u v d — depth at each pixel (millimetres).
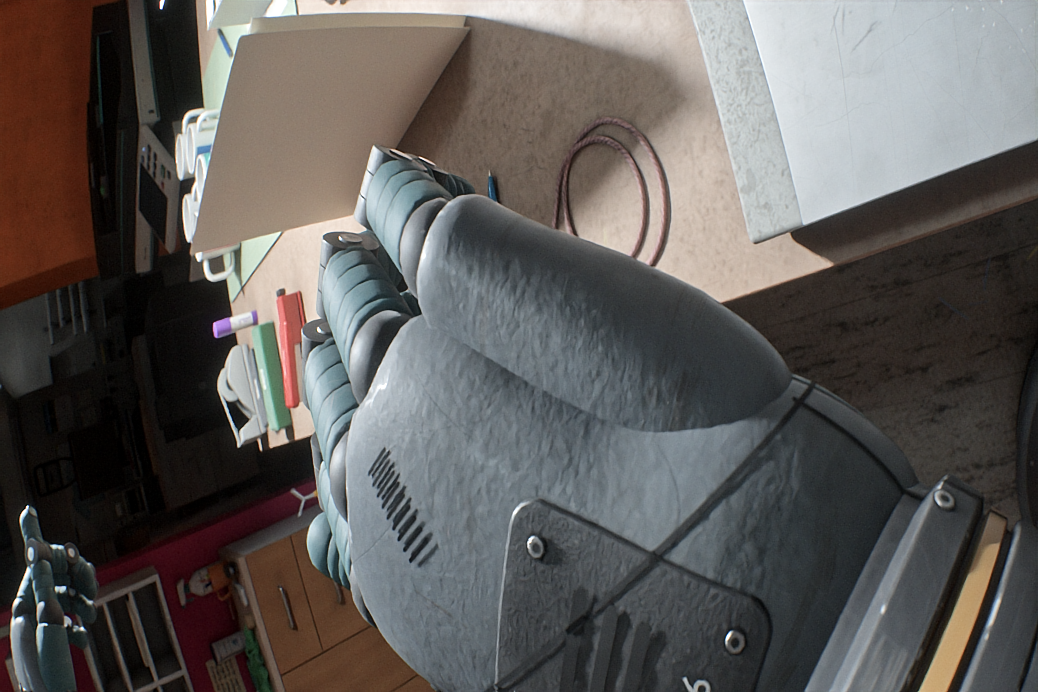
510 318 94
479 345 98
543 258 95
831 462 76
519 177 562
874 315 1191
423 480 98
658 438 85
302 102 532
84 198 2095
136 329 7008
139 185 1675
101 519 3992
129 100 1556
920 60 254
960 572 59
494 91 566
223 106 467
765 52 321
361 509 109
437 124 637
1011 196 264
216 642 2253
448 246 98
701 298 91
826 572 72
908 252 1108
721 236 424
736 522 76
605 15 460
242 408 1264
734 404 82
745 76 337
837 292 1251
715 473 79
